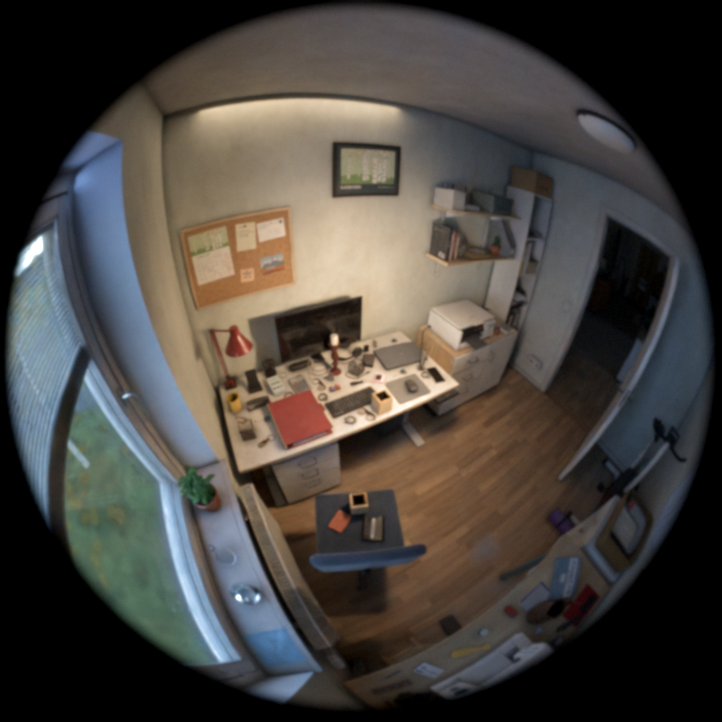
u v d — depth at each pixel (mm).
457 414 2494
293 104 987
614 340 3674
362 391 1710
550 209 1944
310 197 1377
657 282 4050
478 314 2140
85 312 479
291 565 1111
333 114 1113
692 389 887
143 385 746
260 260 1445
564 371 2982
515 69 355
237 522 895
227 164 1053
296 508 1774
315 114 1076
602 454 1961
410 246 1884
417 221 1787
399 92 959
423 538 1608
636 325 4279
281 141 1105
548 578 725
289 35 296
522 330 2783
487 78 528
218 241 1263
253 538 1036
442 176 1646
